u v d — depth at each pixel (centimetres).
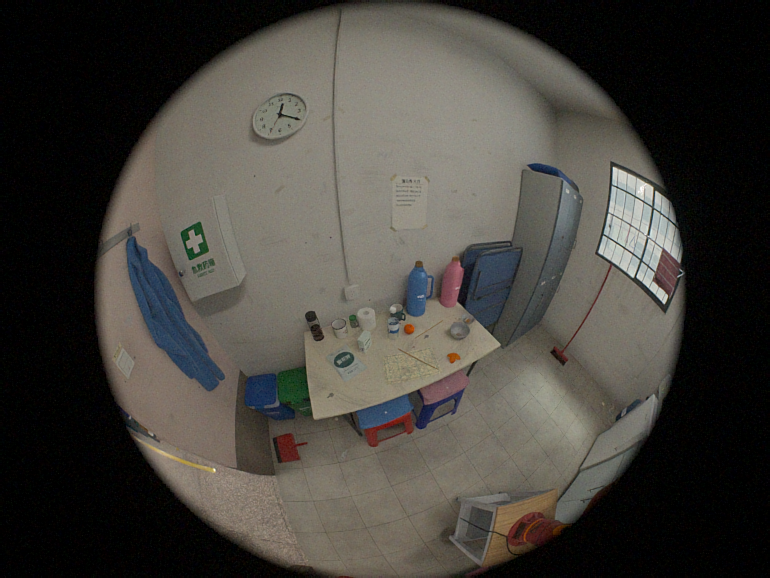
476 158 86.2
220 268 56.0
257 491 51.0
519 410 113.7
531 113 68.3
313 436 107.3
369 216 87.4
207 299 70.0
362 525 47.1
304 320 105.4
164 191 27.8
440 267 123.8
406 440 108.8
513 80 46.0
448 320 114.3
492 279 128.0
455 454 94.5
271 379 106.7
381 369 86.7
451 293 117.8
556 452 65.3
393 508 60.9
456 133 73.4
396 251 104.5
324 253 89.0
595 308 112.9
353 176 73.2
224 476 47.5
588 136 49.5
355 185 76.0
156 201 26.1
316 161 62.7
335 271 96.9
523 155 93.2
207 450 31.4
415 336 104.5
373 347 98.4
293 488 64.9
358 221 86.8
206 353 65.2
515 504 24.5
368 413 87.4
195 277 50.7
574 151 78.5
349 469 87.5
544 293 144.3
